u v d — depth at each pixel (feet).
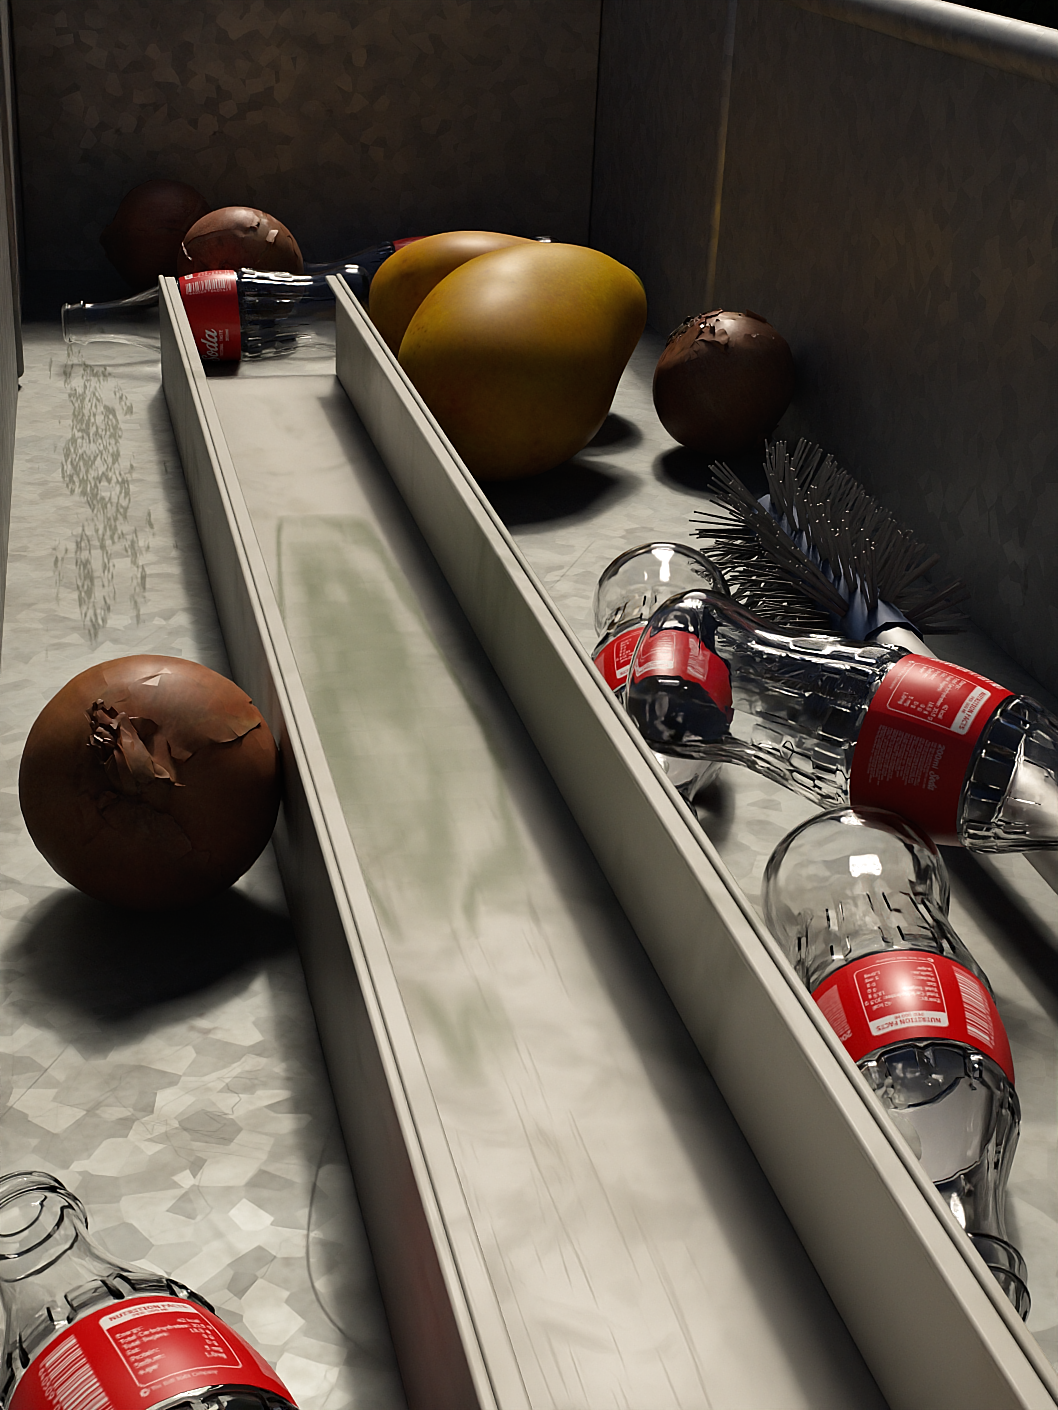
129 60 4.277
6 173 3.410
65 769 1.810
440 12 4.373
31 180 4.336
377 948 1.517
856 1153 1.384
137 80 4.297
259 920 1.921
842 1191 1.414
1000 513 2.621
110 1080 1.674
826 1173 1.443
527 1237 1.499
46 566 2.759
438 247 3.380
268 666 1.996
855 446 3.106
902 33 2.818
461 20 4.389
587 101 4.521
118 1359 1.149
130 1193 1.541
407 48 4.389
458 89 4.449
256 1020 1.765
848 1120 1.344
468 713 2.352
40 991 1.792
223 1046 1.726
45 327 3.958
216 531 2.559
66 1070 1.684
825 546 2.386
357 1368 1.380
